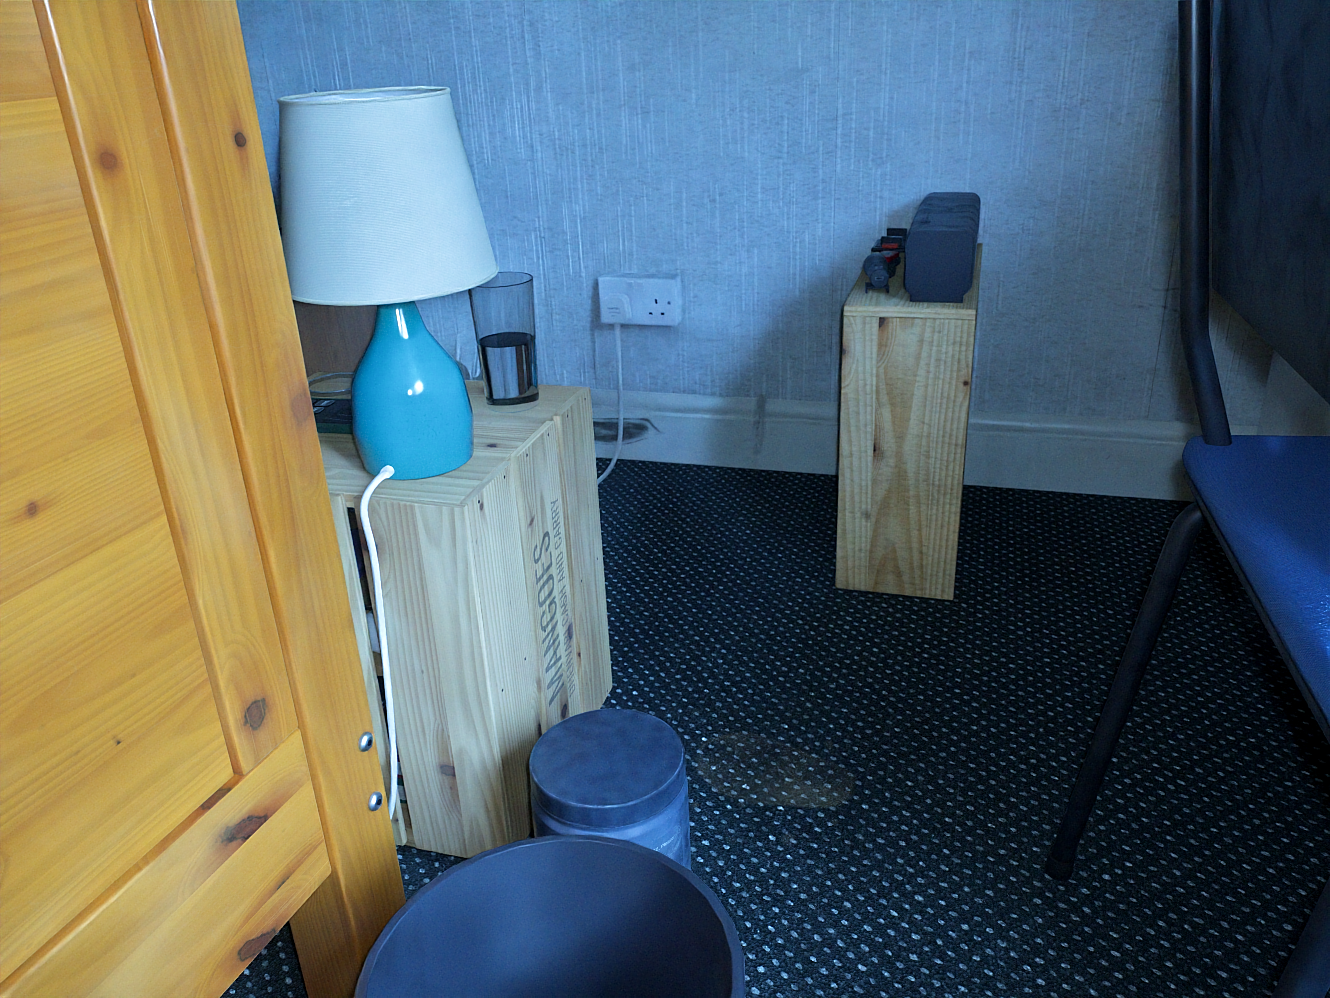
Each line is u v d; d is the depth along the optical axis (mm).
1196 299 780
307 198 843
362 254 844
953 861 1080
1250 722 1261
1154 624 910
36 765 589
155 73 599
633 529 1800
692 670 1411
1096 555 1647
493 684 996
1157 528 1719
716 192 1836
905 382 1431
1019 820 1129
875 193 1762
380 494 941
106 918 636
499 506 977
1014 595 1549
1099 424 1799
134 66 586
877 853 1095
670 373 2000
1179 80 733
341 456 1027
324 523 772
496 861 757
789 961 976
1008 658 1404
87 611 609
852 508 1529
